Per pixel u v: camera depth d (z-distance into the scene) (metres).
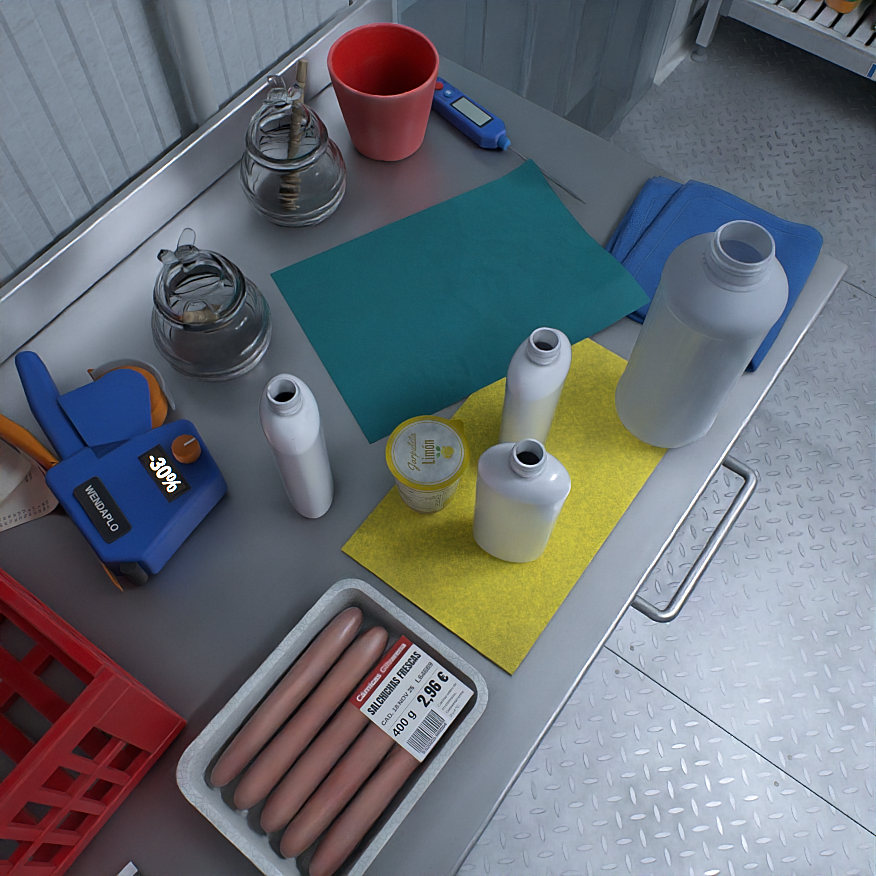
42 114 0.745
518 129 0.912
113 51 0.770
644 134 2.056
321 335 0.783
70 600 0.664
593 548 0.688
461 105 0.901
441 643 0.621
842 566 1.550
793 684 1.450
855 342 1.781
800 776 1.382
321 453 0.621
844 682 1.453
